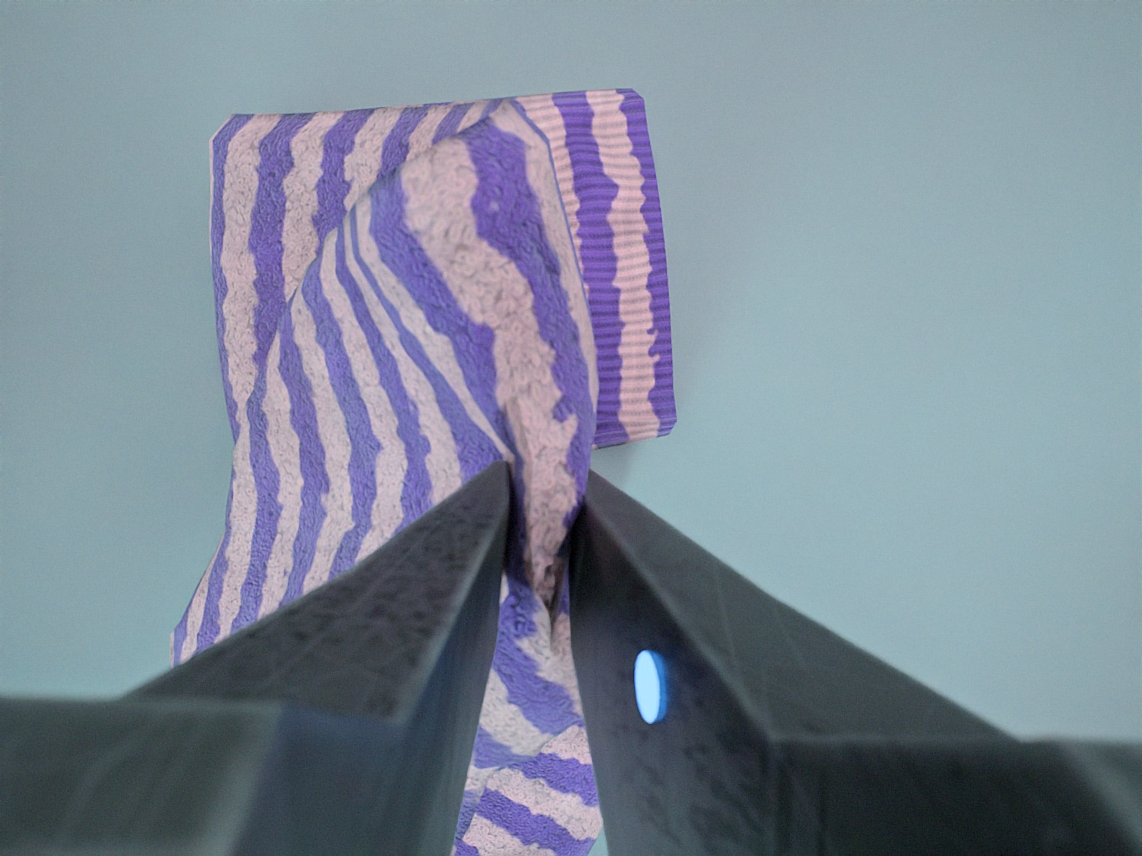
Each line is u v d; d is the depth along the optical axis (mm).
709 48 185
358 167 142
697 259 187
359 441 126
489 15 181
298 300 131
